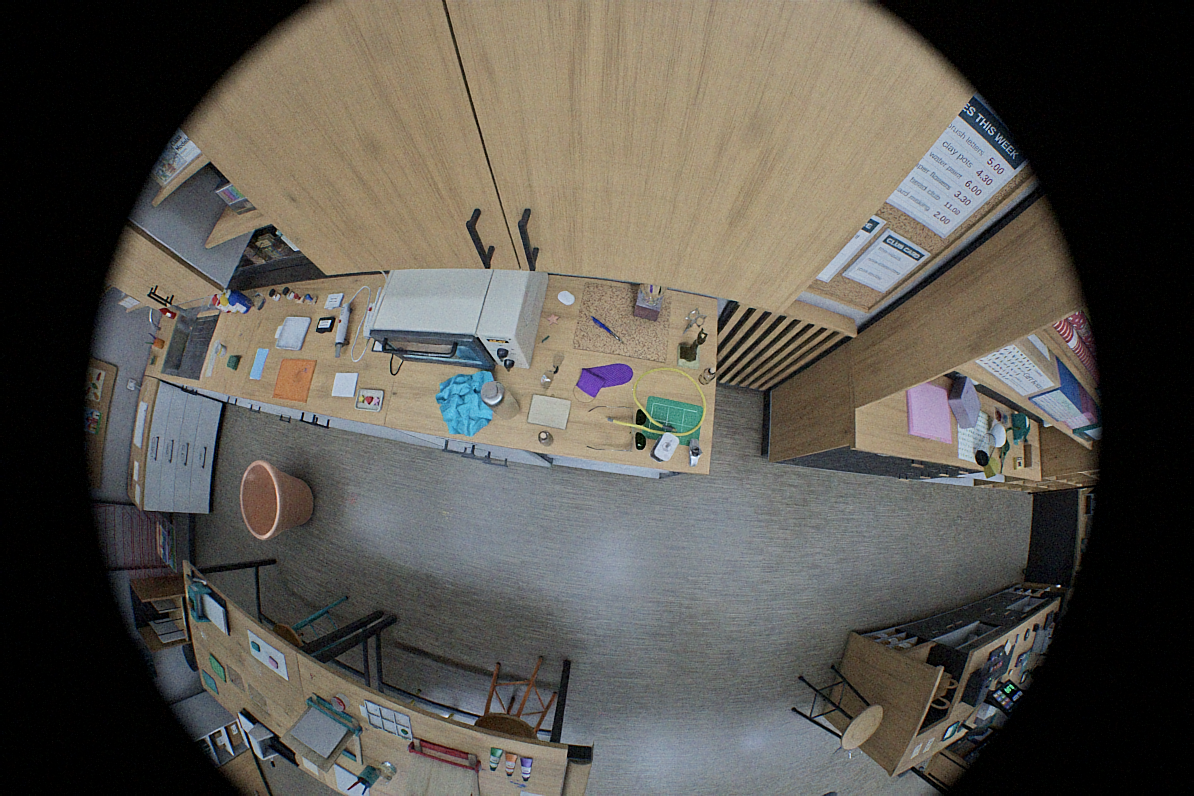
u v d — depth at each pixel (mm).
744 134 286
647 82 246
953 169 324
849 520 1920
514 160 381
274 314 1220
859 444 1106
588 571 1891
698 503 1956
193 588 851
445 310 902
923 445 1103
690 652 1794
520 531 1930
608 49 209
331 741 733
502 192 446
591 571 1891
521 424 1121
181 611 1264
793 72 182
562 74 245
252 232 734
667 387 1141
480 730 934
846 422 1184
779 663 1757
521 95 274
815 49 145
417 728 910
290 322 1204
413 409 1130
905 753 768
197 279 574
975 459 1082
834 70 158
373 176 386
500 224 524
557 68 236
